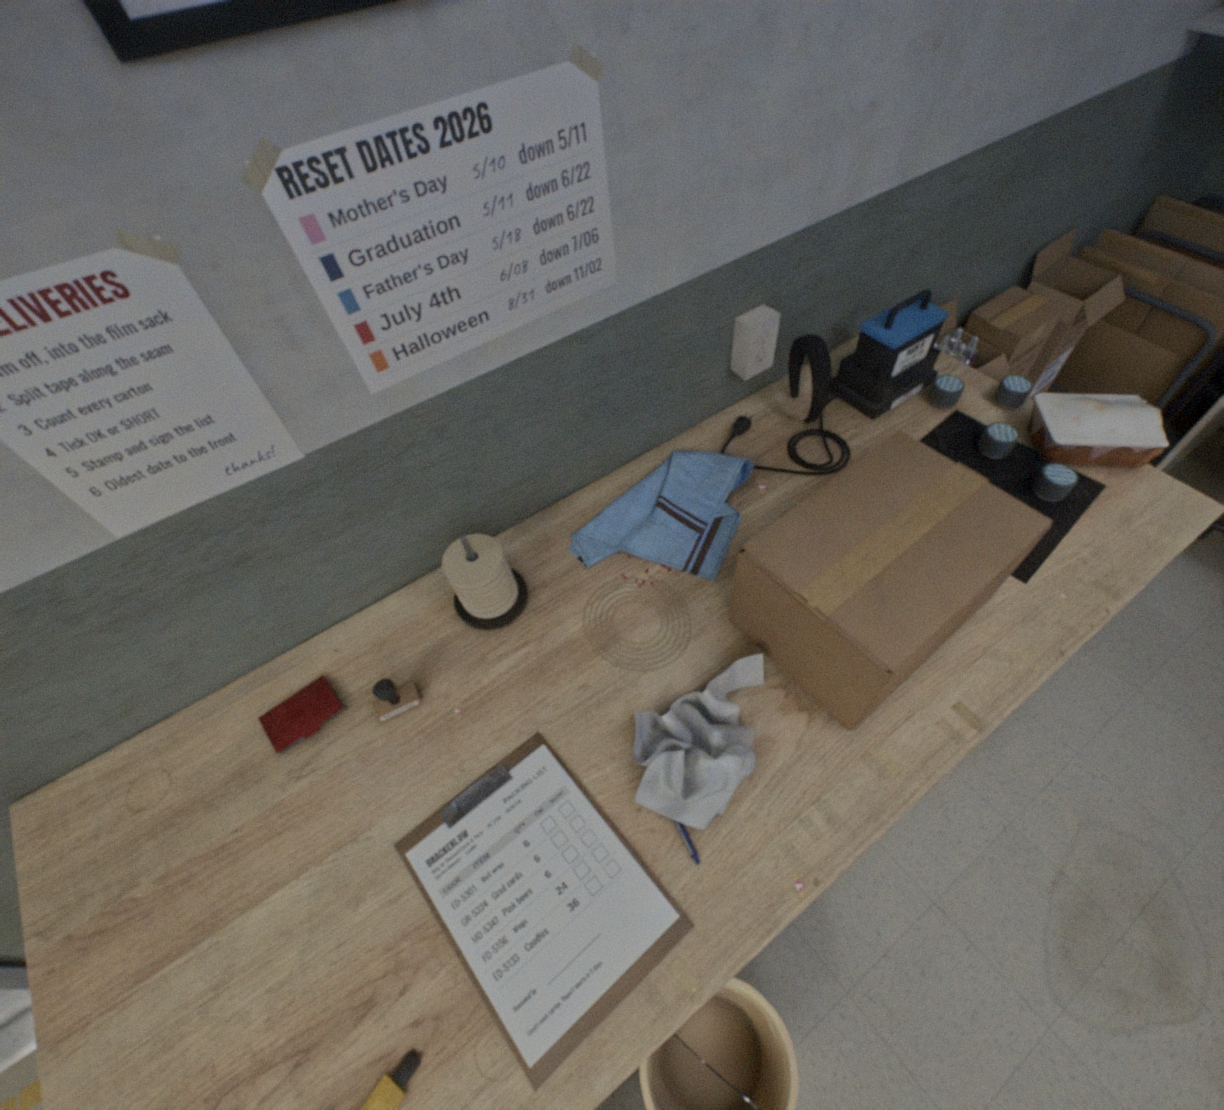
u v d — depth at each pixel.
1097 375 1.961
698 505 1.093
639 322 0.959
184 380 0.630
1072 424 1.068
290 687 0.926
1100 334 1.878
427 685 0.918
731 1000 1.372
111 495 0.661
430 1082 0.647
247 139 0.537
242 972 0.713
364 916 0.741
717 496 1.097
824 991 1.395
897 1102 1.279
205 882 0.772
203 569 0.787
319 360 0.701
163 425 0.646
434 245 0.692
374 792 0.828
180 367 0.620
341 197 0.607
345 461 0.808
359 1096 0.643
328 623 0.985
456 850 0.777
